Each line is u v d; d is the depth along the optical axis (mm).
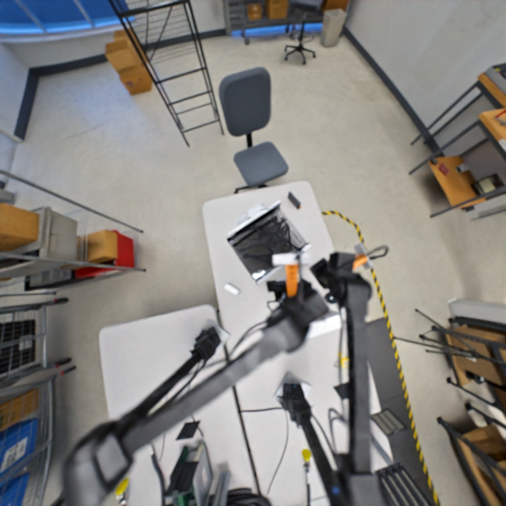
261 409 665
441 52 1459
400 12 1682
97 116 2046
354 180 1754
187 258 1567
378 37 1995
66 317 1436
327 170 1781
